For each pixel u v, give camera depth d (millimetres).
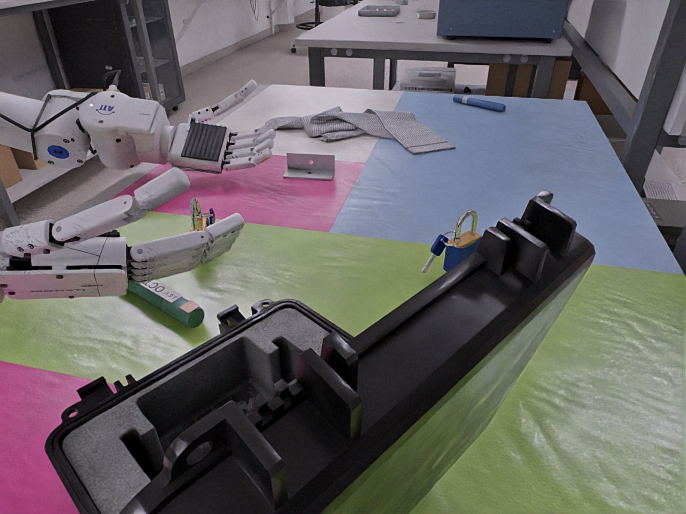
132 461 301
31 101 740
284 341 394
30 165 2468
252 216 693
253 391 411
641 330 485
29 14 2989
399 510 218
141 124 726
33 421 404
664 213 1648
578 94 2555
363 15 1769
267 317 412
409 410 134
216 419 108
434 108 1104
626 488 349
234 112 1100
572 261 193
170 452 104
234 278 568
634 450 374
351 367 128
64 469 297
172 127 772
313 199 734
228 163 771
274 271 579
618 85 1067
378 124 980
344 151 894
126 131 724
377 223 671
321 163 810
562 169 814
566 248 191
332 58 5250
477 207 706
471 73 4613
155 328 498
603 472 359
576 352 461
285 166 840
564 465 364
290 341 387
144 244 352
